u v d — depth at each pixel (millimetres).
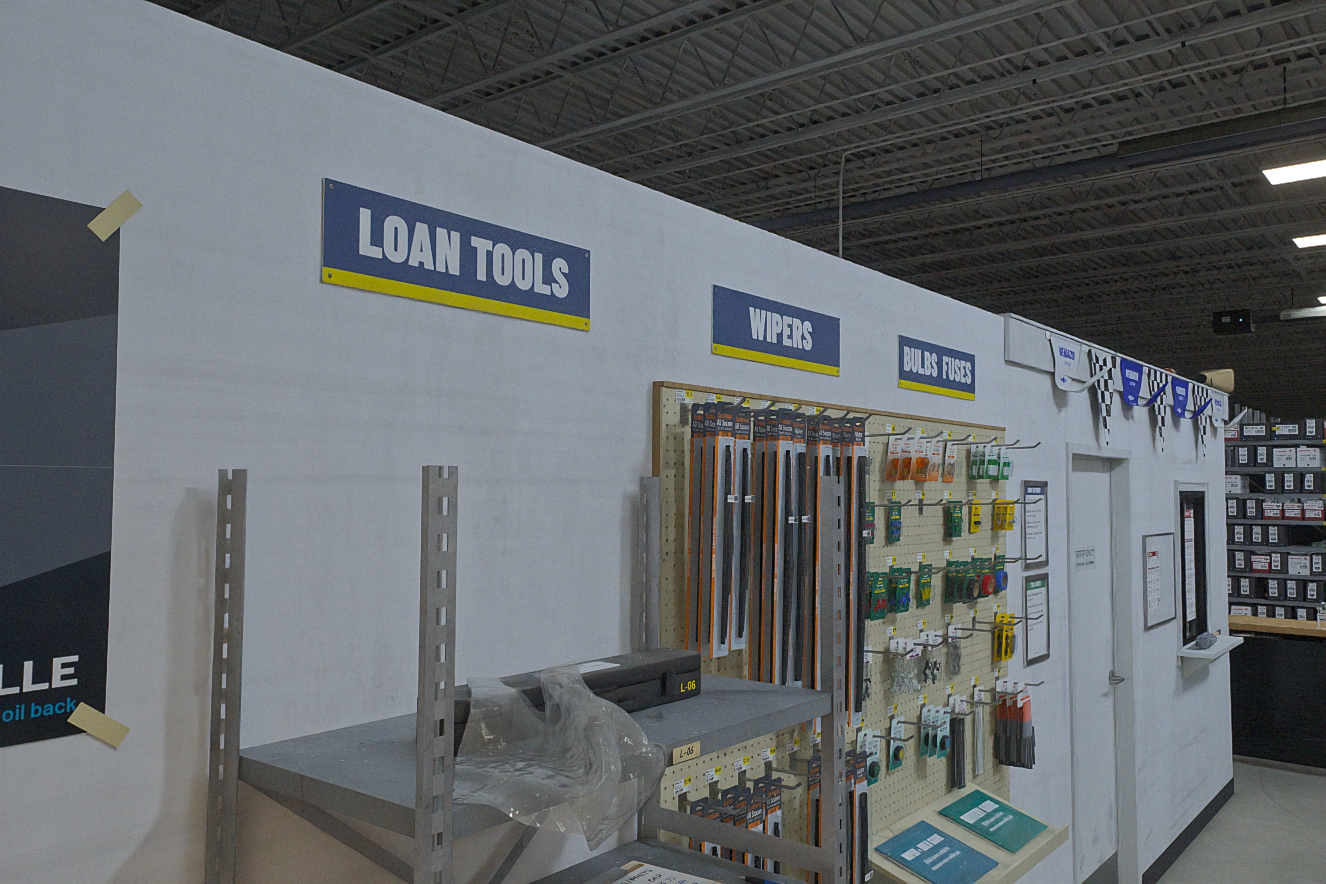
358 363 1514
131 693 1254
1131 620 4687
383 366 1548
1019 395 3671
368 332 1529
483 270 1703
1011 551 3572
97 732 1221
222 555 1317
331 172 1487
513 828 1731
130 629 1254
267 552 1395
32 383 1175
